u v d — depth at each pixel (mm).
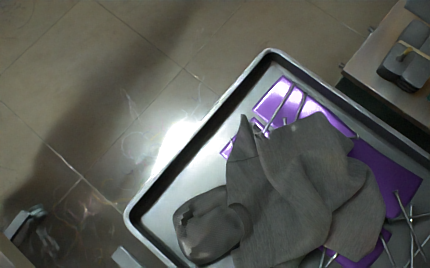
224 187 460
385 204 467
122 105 1339
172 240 463
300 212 425
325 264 445
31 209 1189
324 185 451
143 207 476
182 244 434
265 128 498
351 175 450
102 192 1247
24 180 1268
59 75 1383
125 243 1196
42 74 1386
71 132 1314
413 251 443
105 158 1282
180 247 448
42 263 1185
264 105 512
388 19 624
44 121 1330
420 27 583
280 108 506
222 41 1404
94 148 1294
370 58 604
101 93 1356
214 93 1342
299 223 436
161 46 1406
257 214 453
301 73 503
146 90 1354
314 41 1392
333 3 1439
